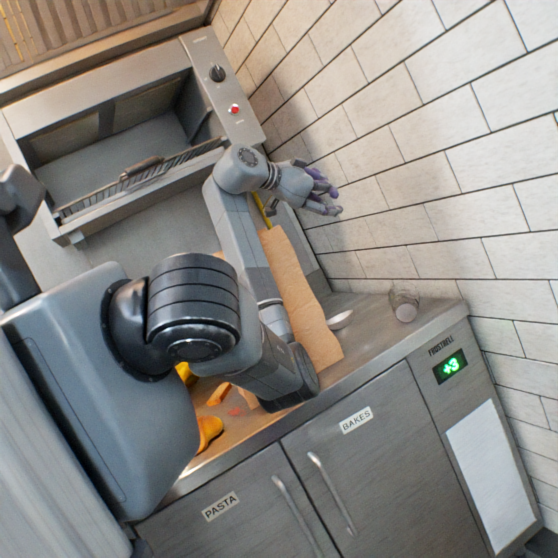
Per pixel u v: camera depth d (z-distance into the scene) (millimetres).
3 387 509
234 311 607
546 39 744
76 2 1525
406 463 1228
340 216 1665
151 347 603
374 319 1446
